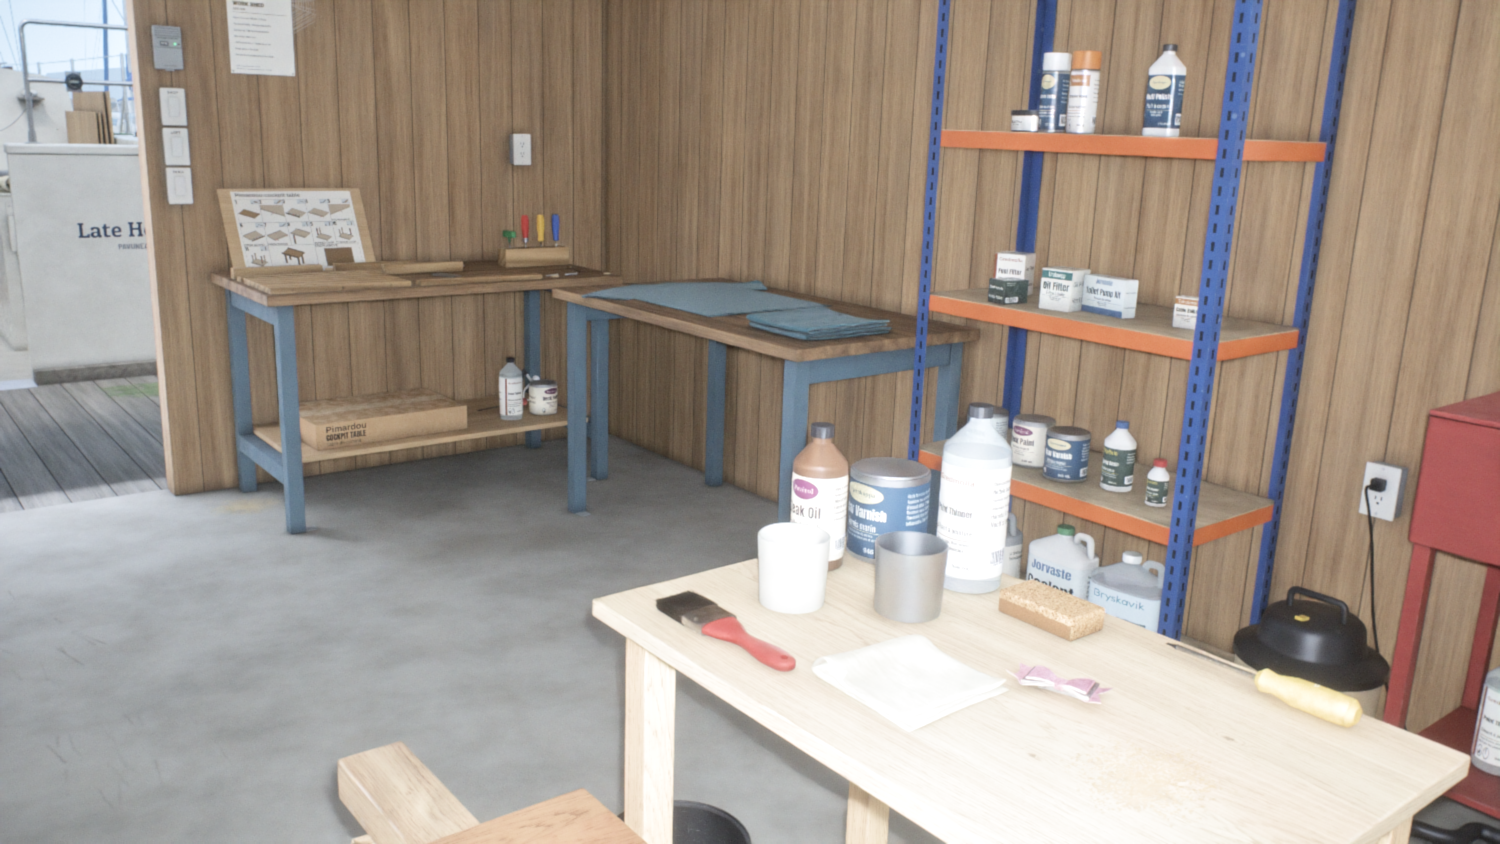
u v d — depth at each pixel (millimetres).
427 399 4449
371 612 3346
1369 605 2751
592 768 2581
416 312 4705
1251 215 2860
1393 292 2625
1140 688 1261
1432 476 2149
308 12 4223
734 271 4481
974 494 1469
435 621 3301
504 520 4147
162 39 3930
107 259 6042
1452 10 2465
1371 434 2700
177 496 4280
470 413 4633
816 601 1432
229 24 4071
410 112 4524
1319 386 2781
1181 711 1214
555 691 2922
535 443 5062
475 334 4883
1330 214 2712
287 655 3064
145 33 3922
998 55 3392
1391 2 2555
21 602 3330
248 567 3642
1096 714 1201
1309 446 2817
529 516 4198
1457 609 2601
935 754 1113
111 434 5050
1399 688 2252
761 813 2434
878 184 3830
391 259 4598
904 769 1085
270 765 2548
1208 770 1102
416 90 4521
